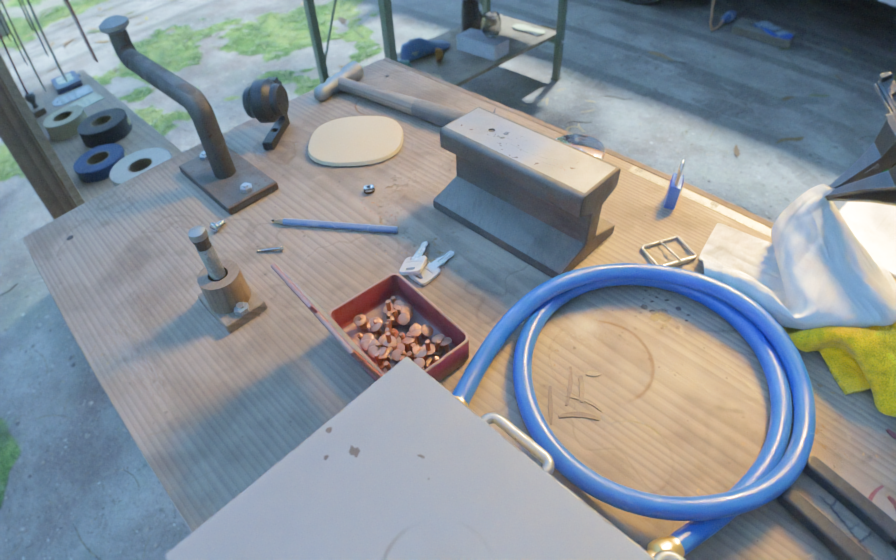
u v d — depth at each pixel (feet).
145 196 2.137
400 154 2.254
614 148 6.997
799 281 1.428
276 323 1.637
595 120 7.502
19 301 5.516
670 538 1.094
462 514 0.781
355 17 10.721
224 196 2.038
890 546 1.088
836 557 1.089
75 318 1.685
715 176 6.508
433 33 9.916
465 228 1.908
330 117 2.498
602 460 1.292
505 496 0.797
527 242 1.768
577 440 1.332
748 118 7.460
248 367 1.527
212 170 2.105
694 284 1.554
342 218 1.975
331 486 0.818
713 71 8.515
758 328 1.477
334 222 1.922
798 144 6.977
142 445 1.362
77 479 4.079
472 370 1.415
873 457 1.242
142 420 1.415
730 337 1.528
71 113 3.950
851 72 8.546
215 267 1.541
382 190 2.084
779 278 1.648
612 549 0.736
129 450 4.260
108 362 1.555
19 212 6.683
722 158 6.773
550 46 9.312
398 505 0.794
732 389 1.409
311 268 1.798
